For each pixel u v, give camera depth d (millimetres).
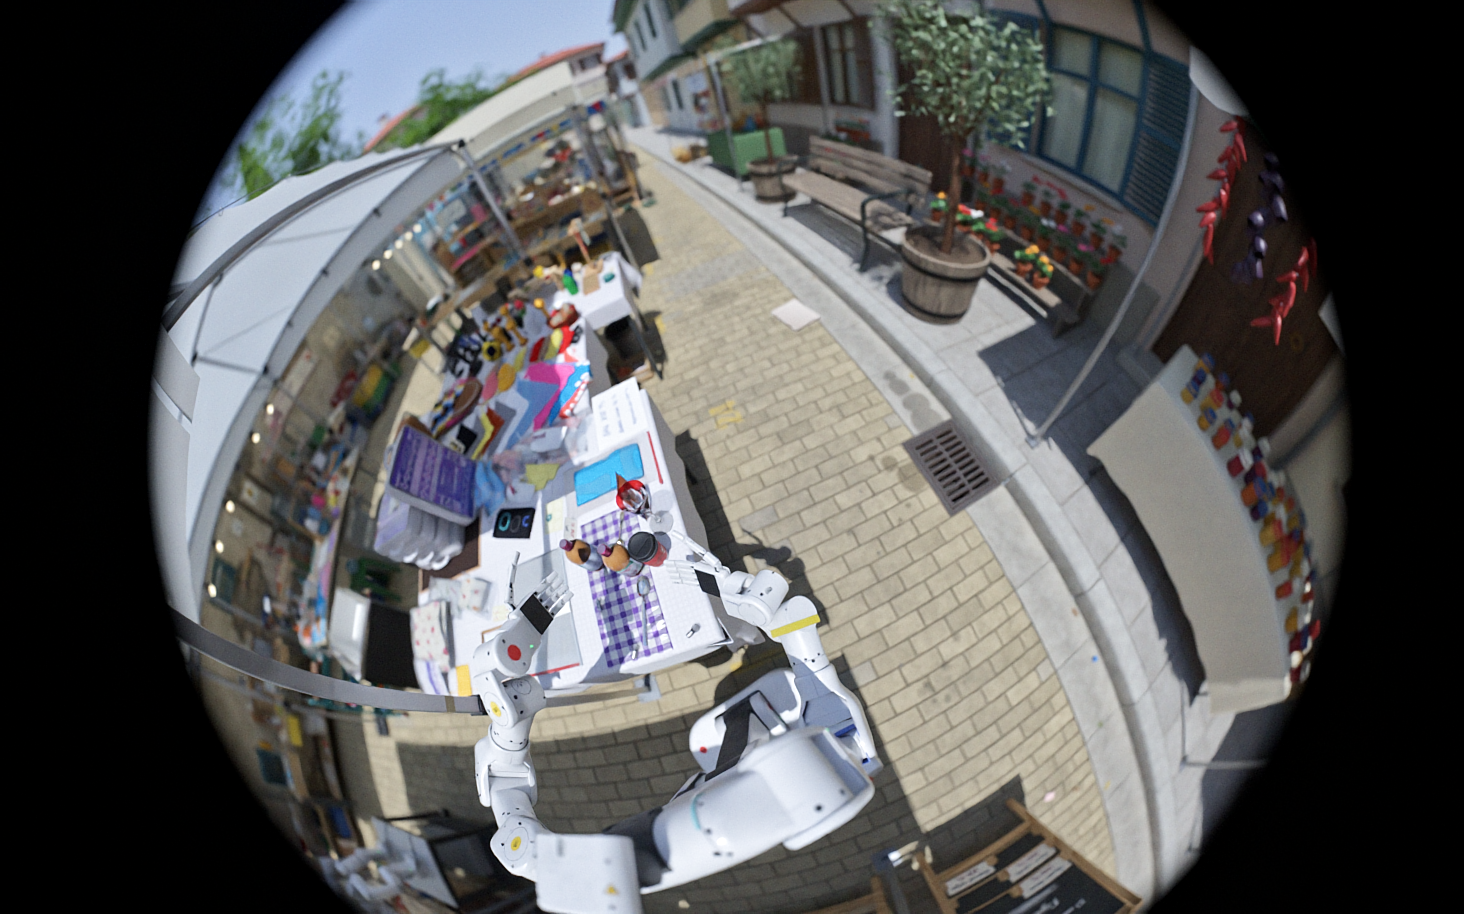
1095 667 980
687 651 838
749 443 2030
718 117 7018
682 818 254
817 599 1521
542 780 1154
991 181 2204
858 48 2235
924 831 826
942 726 1096
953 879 509
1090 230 1547
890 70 2211
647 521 1043
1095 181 1276
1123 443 1060
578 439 1276
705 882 817
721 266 3164
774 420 2081
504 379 1623
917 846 786
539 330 1788
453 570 1060
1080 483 1375
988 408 1723
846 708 539
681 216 4213
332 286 1180
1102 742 746
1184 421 684
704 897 758
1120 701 811
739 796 273
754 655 1435
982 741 1001
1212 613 510
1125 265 1385
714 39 4400
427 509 971
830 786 278
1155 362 1455
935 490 1675
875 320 2268
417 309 4560
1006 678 1124
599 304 1804
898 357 2174
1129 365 1561
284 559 1426
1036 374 1776
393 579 1974
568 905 107
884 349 2232
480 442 1402
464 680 820
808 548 1660
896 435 1882
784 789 277
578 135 1992
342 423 3201
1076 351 1806
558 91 1406
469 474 1217
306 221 526
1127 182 979
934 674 1231
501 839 228
